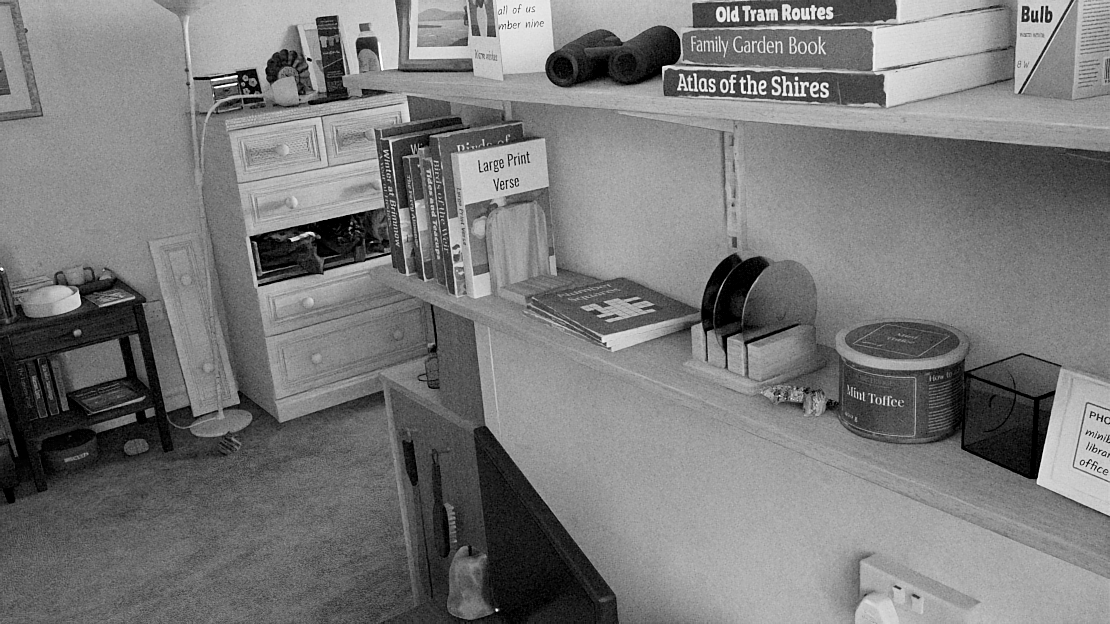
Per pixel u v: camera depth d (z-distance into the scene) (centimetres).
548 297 145.9
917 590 119.8
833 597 136.1
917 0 86.8
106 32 412.3
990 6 94.1
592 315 136.9
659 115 121.2
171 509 367.3
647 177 146.0
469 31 154.6
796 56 93.3
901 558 124.9
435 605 198.7
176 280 442.1
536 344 139.4
